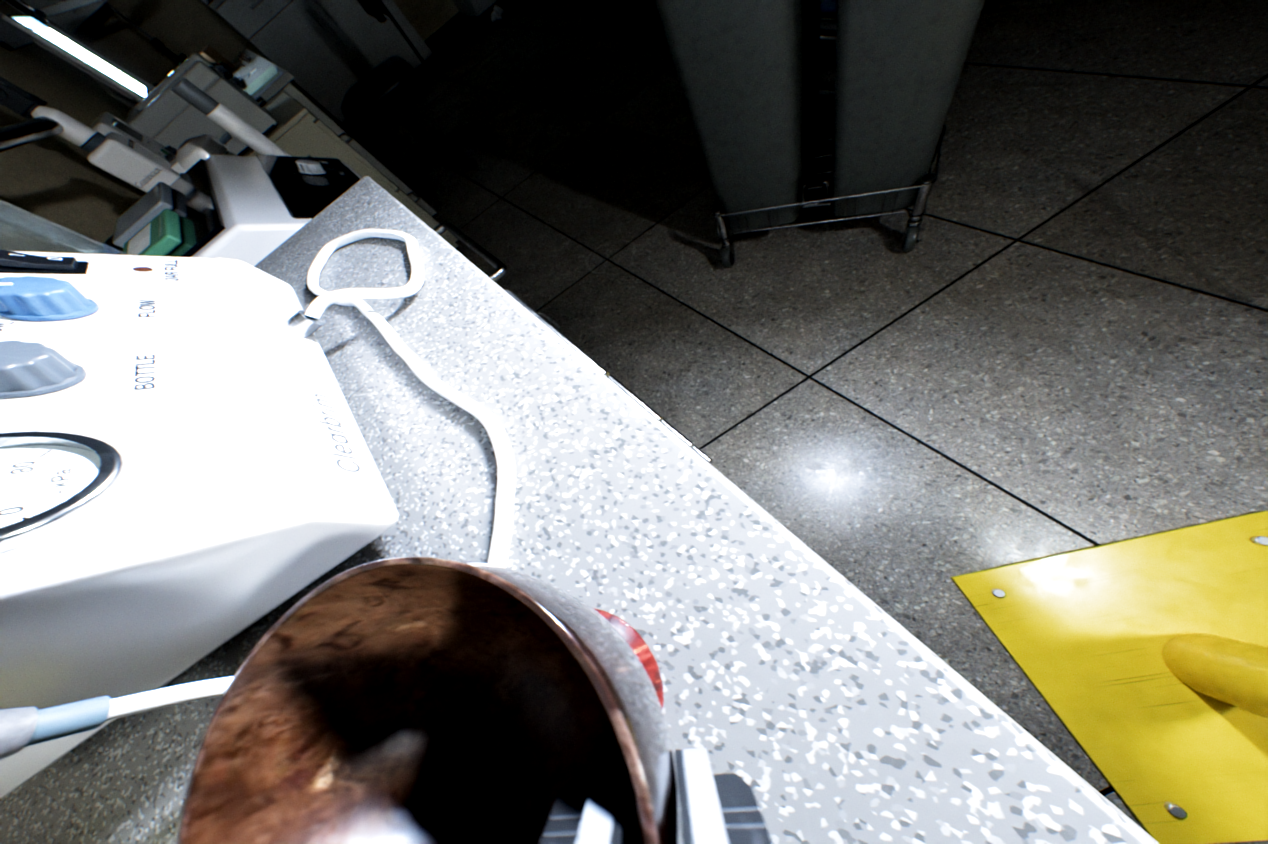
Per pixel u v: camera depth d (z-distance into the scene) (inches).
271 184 22.65
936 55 27.32
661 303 53.28
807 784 4.38
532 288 64.54
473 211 81.32
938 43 26.66
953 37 26.27
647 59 79.73
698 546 5.79
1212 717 23.92
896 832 4.00
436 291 11.01
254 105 51.14
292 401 7.95
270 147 27.78
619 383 19.45
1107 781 24.74
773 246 50.21
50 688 6.20
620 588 5.96
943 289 40.35
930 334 39.07
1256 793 22.39
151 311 9.00
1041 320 36.02
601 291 58.40
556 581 6.38
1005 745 3.96
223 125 26.03
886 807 4.09
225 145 32.64
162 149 41.51
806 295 45.77
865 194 38.03
